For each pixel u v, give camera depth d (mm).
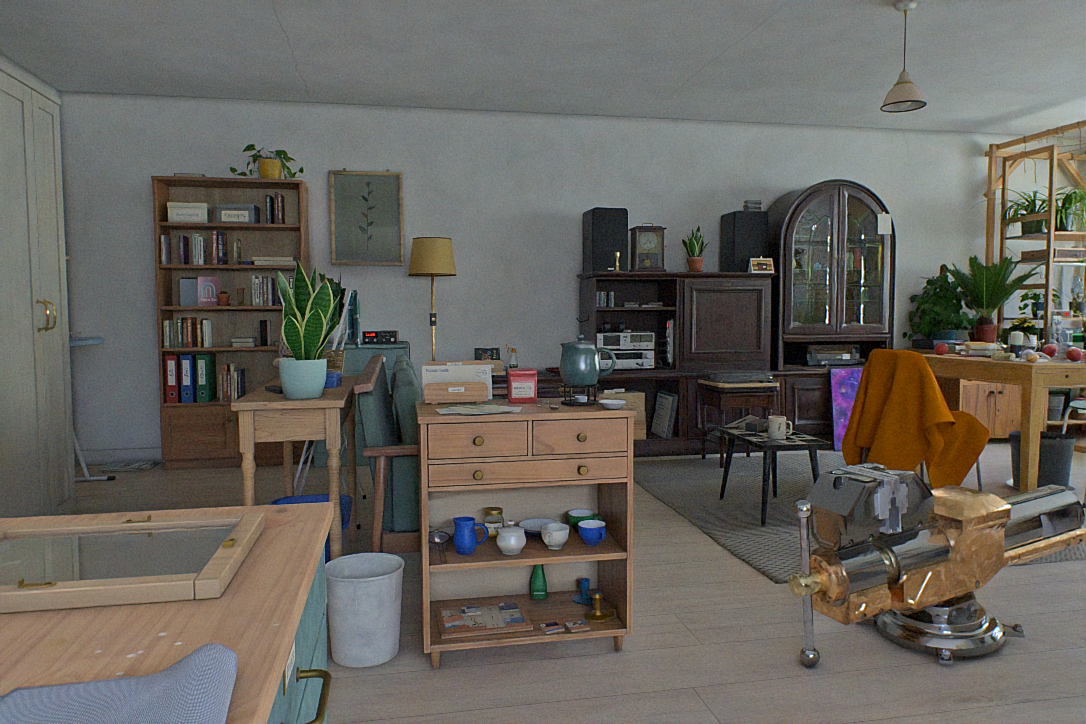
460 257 5515
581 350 2316
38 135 3424
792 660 2231
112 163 5046
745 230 5558
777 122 5864
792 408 5535
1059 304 6496
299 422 2483
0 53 4227
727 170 5859
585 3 3573
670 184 5780
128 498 4205
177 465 4975
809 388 5542
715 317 5445
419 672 2167
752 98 5194
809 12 3693
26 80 3307
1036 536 2454
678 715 1931
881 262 5700
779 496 4163
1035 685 2077
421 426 2115
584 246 5528
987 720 1902
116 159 5049
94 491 4373
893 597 2248
